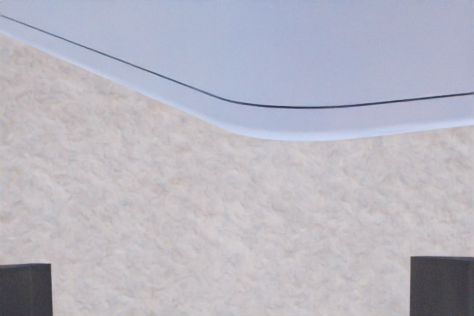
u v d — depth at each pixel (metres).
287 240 0.407
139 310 0.406
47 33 0.206
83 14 0.186
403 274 0.416
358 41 0.134
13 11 0.225
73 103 0.387
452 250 0.416
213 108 0.143
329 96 0.134
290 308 0.413
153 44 0.159
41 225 0.395
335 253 0.411
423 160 0.407
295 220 0.406
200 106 0.147
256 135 0.138
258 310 0.412
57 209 0.394
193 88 0.149
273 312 0.413
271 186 0.402
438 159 0.408
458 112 0.142
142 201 0.397
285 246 0.408
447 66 0.140
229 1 0.136
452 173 0.410
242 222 0.404
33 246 0.396
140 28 0.163
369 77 0.135
